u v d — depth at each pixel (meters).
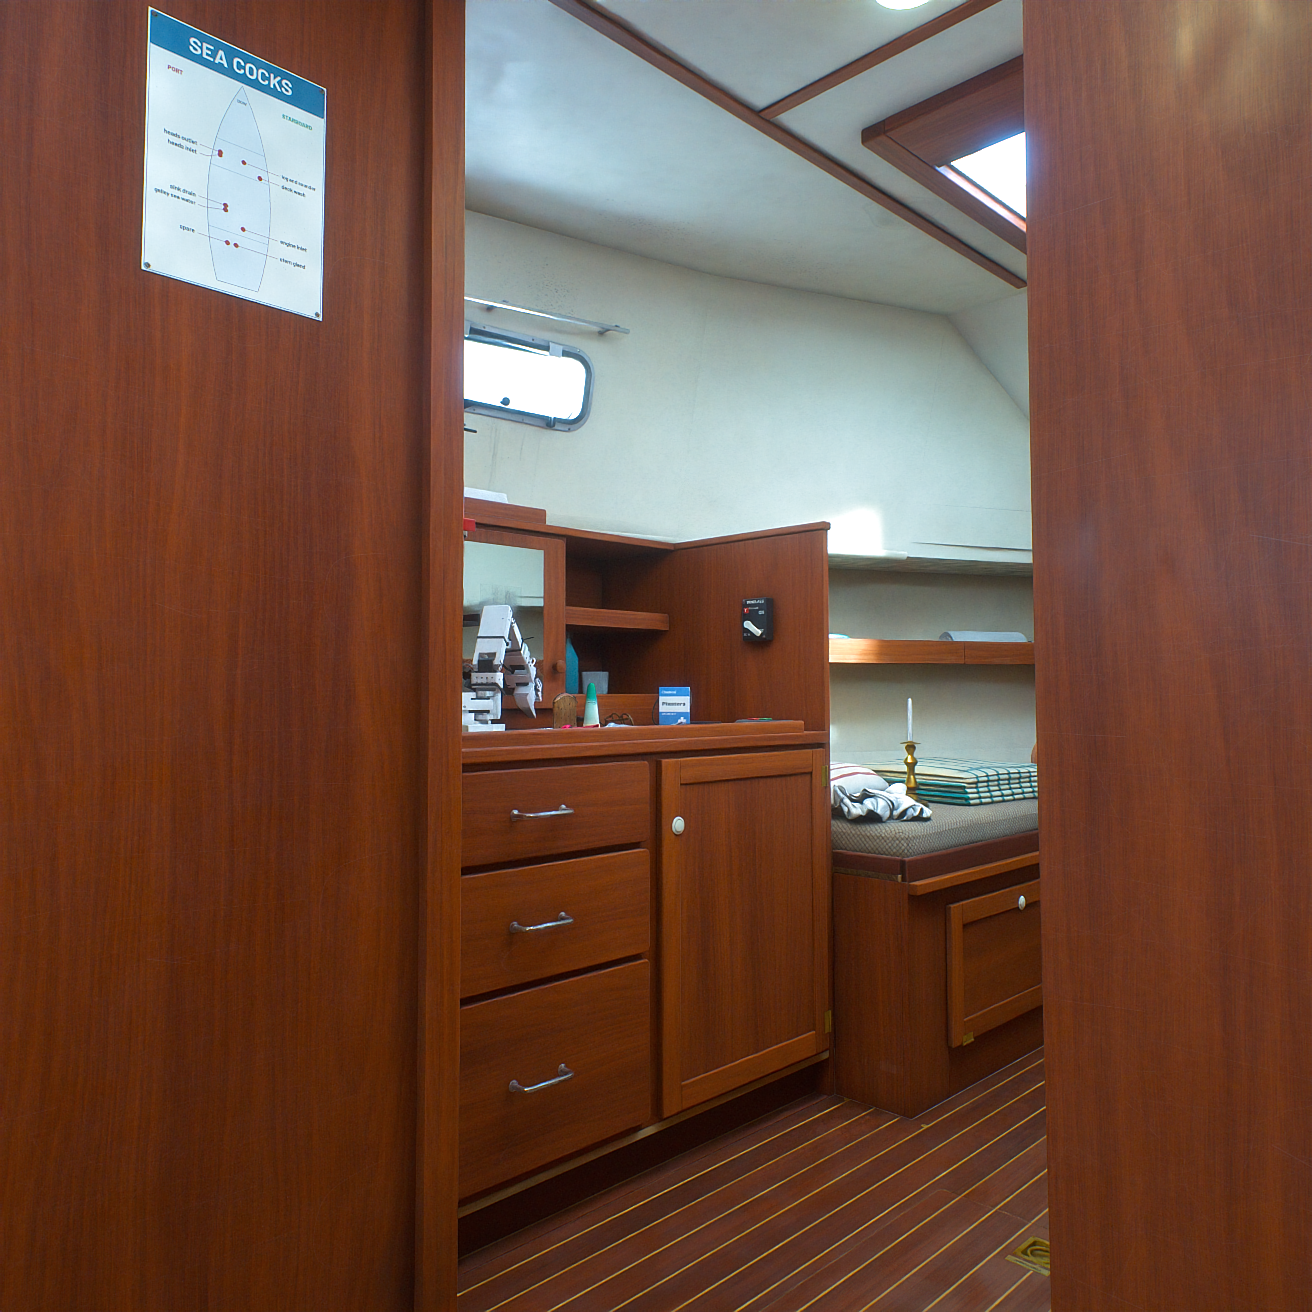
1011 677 3.430
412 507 1.354
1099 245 0.737
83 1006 1.056
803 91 1.799
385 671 1.316
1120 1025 0.708
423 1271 1.301
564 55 1.706
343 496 1.284
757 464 2.717
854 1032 2.224
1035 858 2.524
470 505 2.190
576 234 2.364
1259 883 0.651
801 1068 2.173
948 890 2.263
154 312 1.131
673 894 1.894
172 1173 1.112
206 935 1.146
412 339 1.364
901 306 2.810
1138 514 0.711
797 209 2.246
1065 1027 0.735
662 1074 1.860
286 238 1.242
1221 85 0.684
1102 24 0.741
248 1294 1.165
